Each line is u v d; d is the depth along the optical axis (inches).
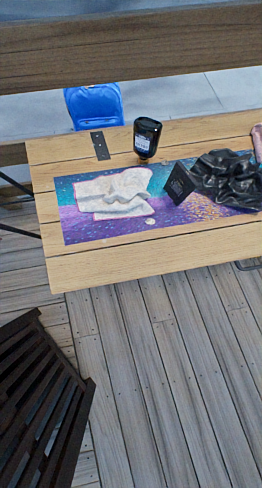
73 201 17.71
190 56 15.59
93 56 14.29
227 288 38.02
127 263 16.21
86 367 33.80
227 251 16.65
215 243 16.83
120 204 16.13
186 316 36.44
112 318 36.13
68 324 35.70
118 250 16.51
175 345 35.02
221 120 20.75
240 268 16.66
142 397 32.69
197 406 32.46
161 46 14.43
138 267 16.13
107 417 31.82
